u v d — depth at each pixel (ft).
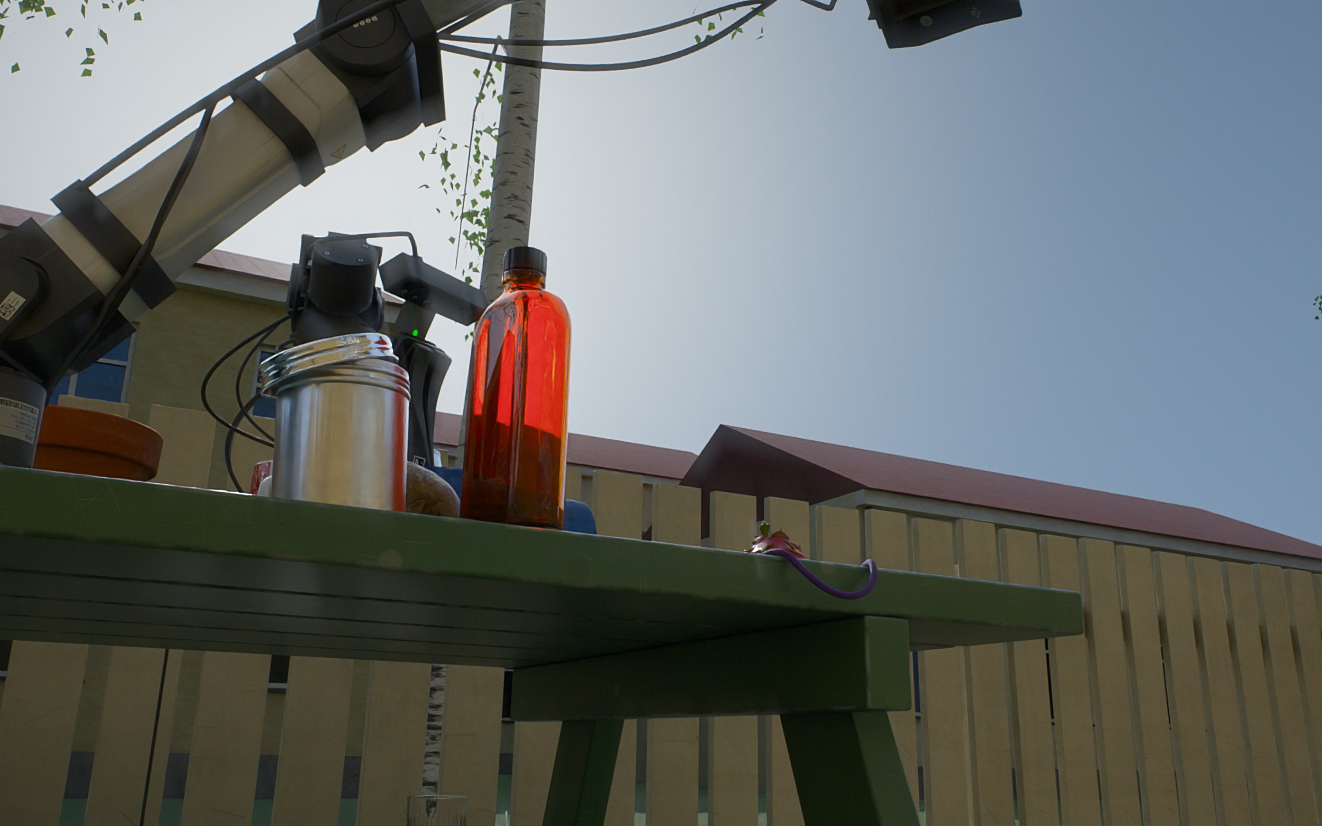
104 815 4.924
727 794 6.388
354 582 2.217
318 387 2.194
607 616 2.689
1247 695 8.726
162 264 2.180
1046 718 7.679
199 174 2.186
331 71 2.249
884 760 2.689
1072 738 7.747
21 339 2.025
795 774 2.899
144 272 2.144
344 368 2.209
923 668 7.302
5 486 1.785
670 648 3.348
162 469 5.392
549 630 3.042
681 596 2.325
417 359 3.144
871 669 2.500
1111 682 8.060
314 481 2.147
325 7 2.245
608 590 2.253
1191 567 8.835
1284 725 8.846
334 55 2.216
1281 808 8.585
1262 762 8.614
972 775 7.316
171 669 5.194
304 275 3.518
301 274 3.263
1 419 2.013
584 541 2.244
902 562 7.422
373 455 2.197
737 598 2.382
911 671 7.231
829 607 2.490
